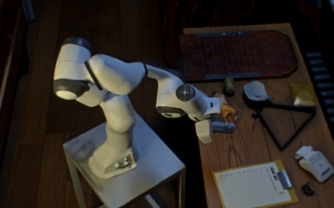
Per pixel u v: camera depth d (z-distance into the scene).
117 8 4.228
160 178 2.135
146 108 3.455
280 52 2.692
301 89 2.490
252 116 2.249
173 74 1.869
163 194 2.985
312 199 2.102
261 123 2.393
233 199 2.099
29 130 3.329
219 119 2.053
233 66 2.621
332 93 2.579
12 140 3.273
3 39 2.955
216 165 2.223
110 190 2.097
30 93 3.561
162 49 3.869
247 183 2.152
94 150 2.240
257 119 2.404
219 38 2.775
